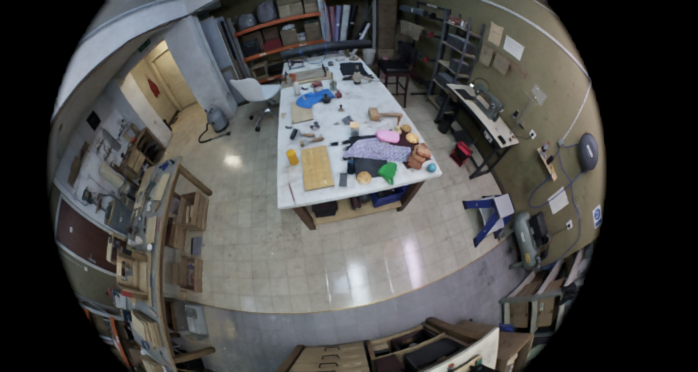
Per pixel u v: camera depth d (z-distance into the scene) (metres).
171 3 0.762
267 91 2.495
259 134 2.701
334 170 1.155
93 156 1.028
